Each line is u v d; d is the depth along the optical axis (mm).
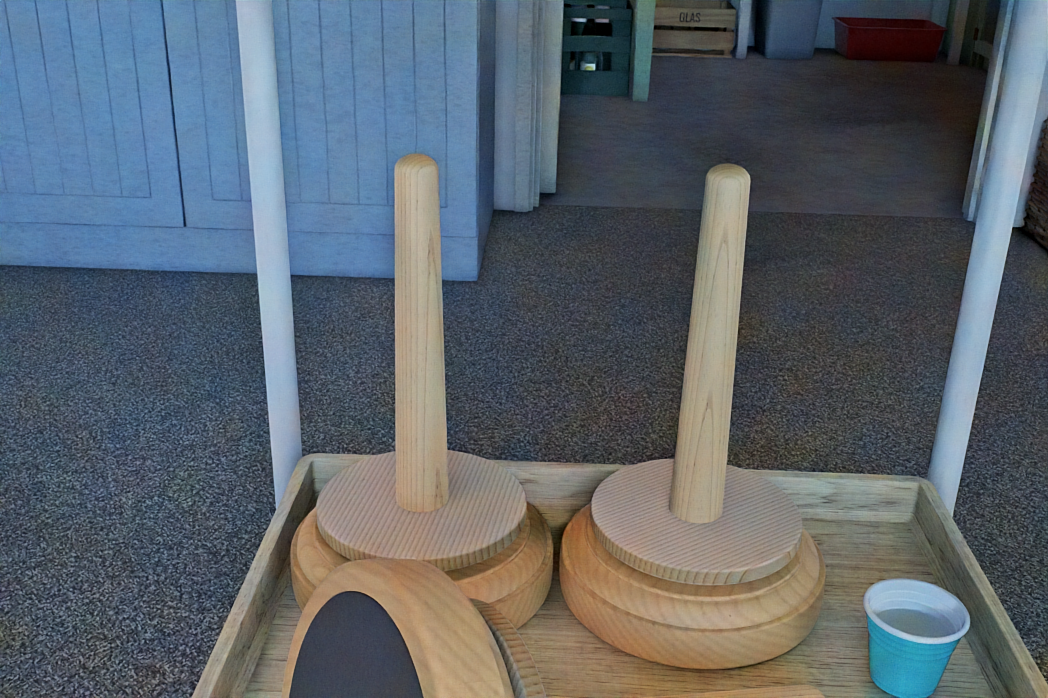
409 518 678
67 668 990
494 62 2149
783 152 2794
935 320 1791
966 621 612
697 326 636
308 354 1615
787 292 1891
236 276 1900
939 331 1749
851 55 4105
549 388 1531
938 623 640
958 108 3347
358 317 1747
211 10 1730
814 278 1958
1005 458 1380
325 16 1728
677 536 667
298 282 1881
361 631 456
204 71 1769
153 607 1072
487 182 2070
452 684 405
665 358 1631
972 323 742
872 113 3252
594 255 2043
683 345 1676
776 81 3684
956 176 2619
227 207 1858
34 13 1742
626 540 662
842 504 798
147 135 1814
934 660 608
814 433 1428
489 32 1979
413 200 608
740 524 680
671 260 2027
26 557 1142
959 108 3347
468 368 1584
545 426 1429
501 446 1378
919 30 4047
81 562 1136
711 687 632
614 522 679
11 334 1656
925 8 4292
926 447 1401
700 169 2623
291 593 703
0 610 1062
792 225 2238
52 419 1415
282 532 719
